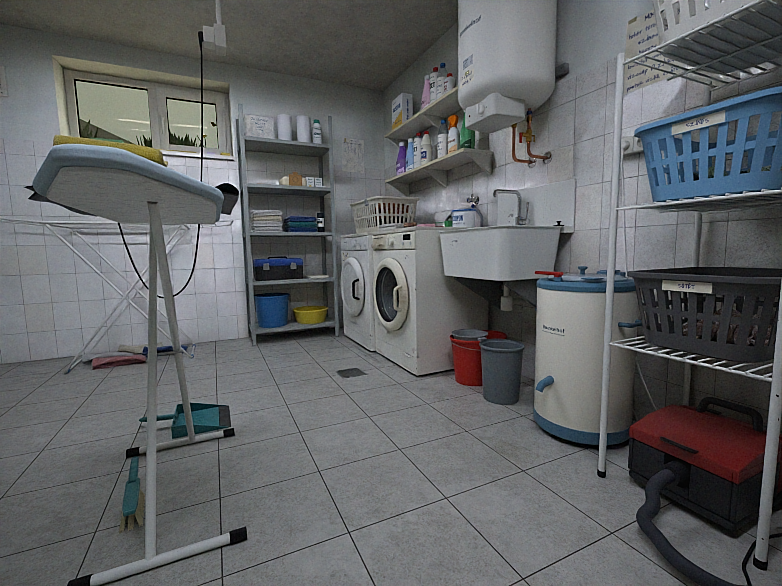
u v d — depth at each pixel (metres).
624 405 1.313
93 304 2.721
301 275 3.082
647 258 1.471
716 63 1.068
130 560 0.888
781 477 0.994
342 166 3.413
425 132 2.659
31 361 2.587
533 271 1.692
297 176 2.988
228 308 3.111
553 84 1.666
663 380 1.445
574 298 1.295
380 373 2.202
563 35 1.747
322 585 0.813
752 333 1.009
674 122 0.950
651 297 1.138
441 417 1.612
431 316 2.109
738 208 1.170
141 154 0.638
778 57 1.040
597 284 1.264
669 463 1.009
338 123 3.362
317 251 3.386
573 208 1.743
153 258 1.196
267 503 1.081
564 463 1.253
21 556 0.906
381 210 2.626
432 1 2.248
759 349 0.872
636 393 1.543
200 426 1.509
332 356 2.575
